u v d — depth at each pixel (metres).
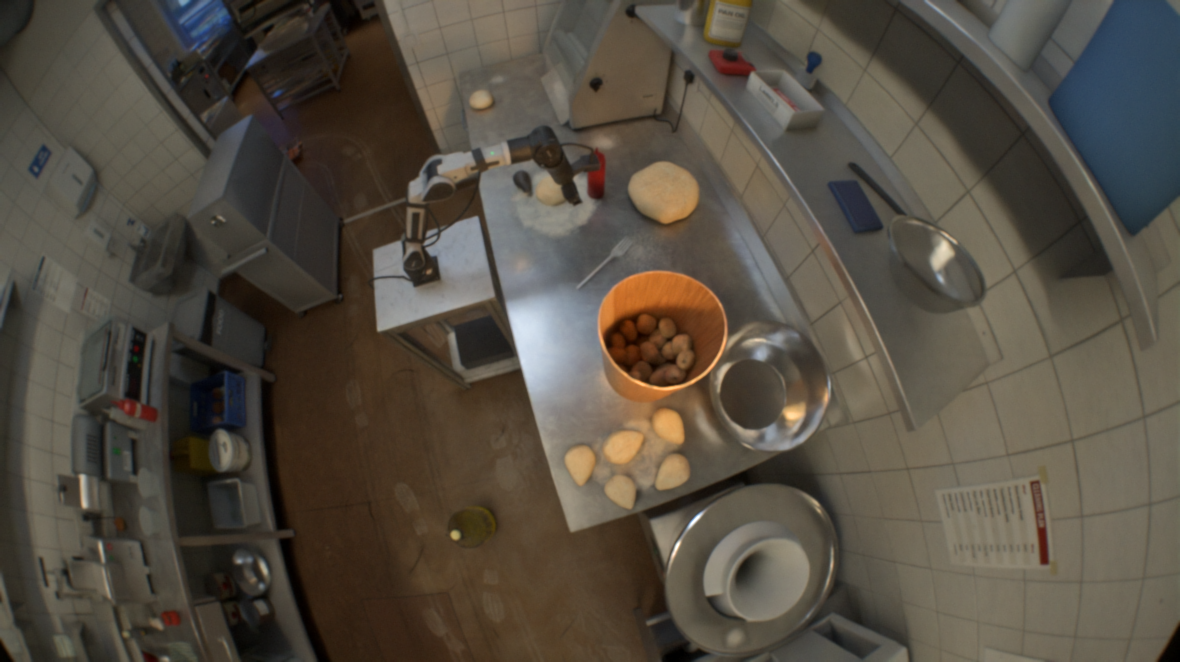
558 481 0.879
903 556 0.630
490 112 1.403
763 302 1.062
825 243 0.499
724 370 0.974
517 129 1.353
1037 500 0.275
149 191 1.189
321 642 1.243
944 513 0.509
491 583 1.482
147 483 0.760
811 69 0.592
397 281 1.103
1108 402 0.161
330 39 2.748
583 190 1.224
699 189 1.228
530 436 1.775
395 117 2.740
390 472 1.687
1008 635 0.226
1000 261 0.362
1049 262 0.268
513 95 1.445
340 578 1.431
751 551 0.776
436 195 0.791
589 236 1.153
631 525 1.601
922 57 0.374
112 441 0.682
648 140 1.321
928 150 0.446
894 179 0.537
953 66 0.325
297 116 2.910
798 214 0.875
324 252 1.946
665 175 1.132
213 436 1.343
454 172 0.773
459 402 1.840
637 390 0.759
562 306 1.063
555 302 1.068
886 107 0.498
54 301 0.567
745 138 0.983
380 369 1.904
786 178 0.541
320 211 1.974
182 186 1.327
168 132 1.028
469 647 1.330
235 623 0.998
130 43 0.545
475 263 1.122
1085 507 0.165
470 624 1.386
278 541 1.335
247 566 1.209
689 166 1.270
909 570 0.600
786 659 0.686
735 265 1.111
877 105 0.517
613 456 0.860
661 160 1.280
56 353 0.553
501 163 0.803
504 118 1.383
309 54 2.494
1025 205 0.291
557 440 0.920
